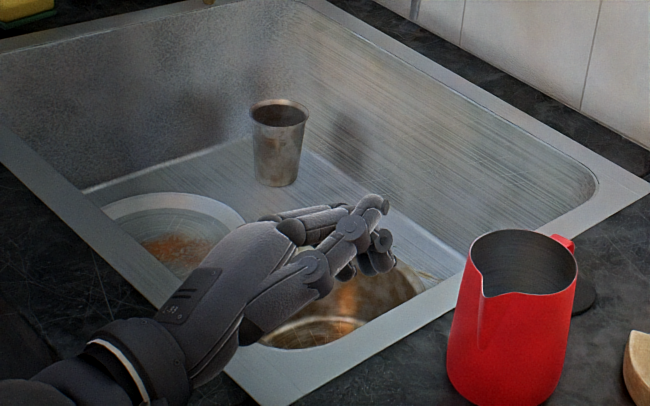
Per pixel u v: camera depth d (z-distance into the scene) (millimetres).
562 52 1168
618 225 980
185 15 1228
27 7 1130
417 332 797
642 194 1035
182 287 589
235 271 578
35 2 1137
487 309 696
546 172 1102
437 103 1189
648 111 1109
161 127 1257
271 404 705
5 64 1074
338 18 1288
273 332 1043
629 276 910
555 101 1189
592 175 1054
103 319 751
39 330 731
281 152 1253
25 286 768
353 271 682
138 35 1187
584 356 805
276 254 588
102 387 520
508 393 725
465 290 724
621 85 1125
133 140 1232
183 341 552
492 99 1164
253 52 1328
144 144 1246
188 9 1237
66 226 838
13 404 484
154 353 533
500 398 727
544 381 735
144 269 806
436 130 1199
